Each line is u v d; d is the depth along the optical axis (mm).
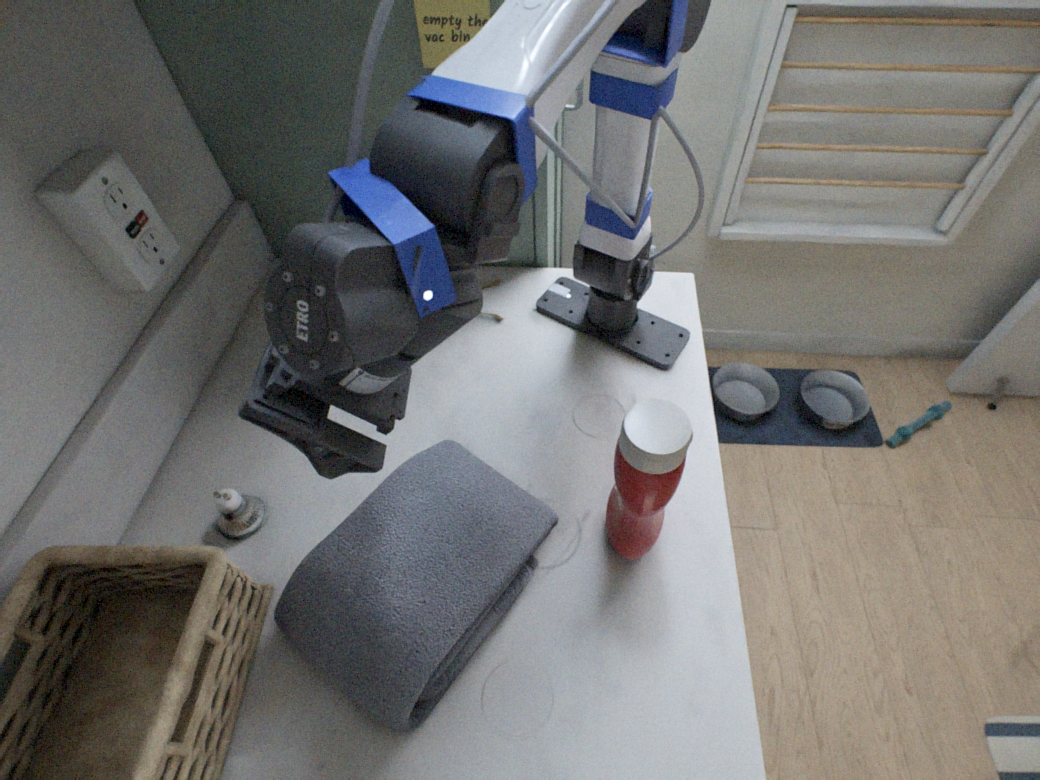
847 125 1270
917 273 1599
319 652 460
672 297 763
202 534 563
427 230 279
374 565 485
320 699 470
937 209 1422
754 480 1595
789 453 1647
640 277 617
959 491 1563
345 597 466
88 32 519
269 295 272
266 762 443
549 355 702
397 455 616
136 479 577
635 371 684
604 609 512
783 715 1237
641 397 660
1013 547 1462
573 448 618
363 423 643
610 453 613
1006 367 1649
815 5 1089
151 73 598
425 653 441
